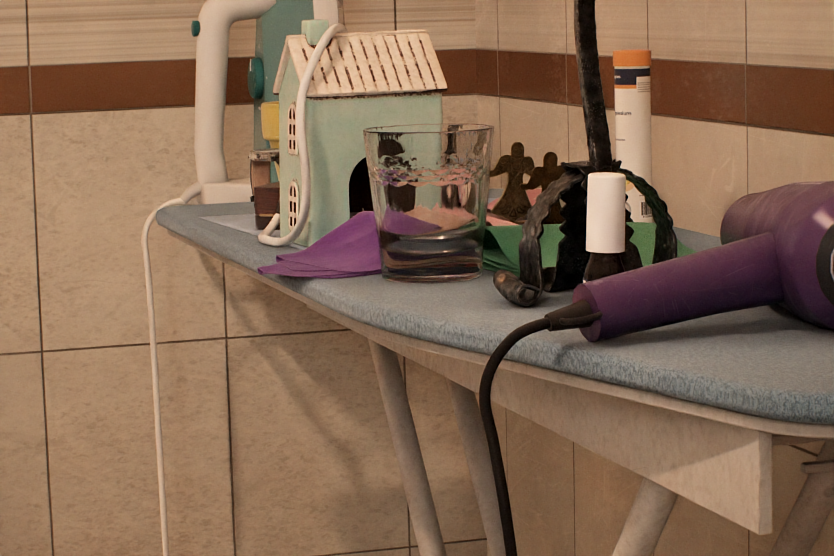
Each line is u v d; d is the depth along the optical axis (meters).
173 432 2.360
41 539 2.329
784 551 1.347
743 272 1.224
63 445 2.325
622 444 1.259
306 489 2.413
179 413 2.359
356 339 2.410
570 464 2.218
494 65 2.356
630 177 1.376
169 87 2.314
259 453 2.391
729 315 1.303
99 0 2.281
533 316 1.320
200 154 2.188
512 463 2.386
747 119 1.780
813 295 1.202
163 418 2.354
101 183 2.305
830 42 1.638
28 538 2.324
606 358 1.177
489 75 2.374
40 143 2.280
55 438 2.321
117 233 2.316
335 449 2.417
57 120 2.283
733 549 1.858
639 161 1.708
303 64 1.686
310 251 1.608
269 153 1.903
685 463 1.175
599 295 1.199
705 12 1.845
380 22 2.376
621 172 1.373
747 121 1.780
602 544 2.147
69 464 2.329
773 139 1.740
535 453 2.314
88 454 2.334
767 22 1.735
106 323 2.324
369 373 2.419
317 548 2.424
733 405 1.087
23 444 2.311
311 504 2.416
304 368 2.396
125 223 2.317
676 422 1.184
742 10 1.777
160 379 2.348
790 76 1.702
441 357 1.573
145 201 2.321
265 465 2.395
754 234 1.283
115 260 2.319
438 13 2.395
